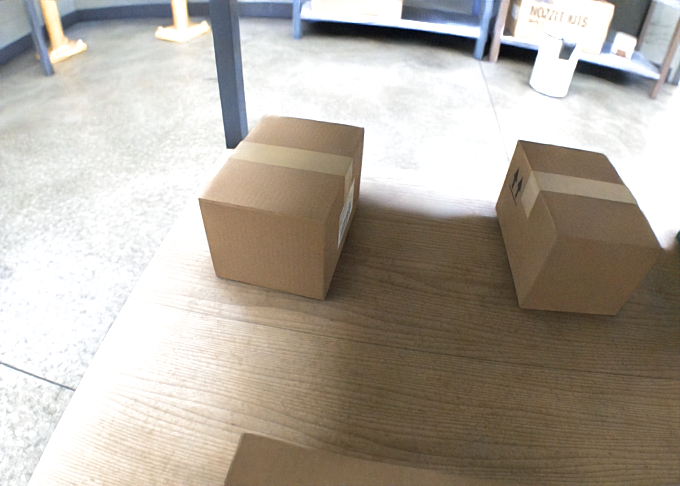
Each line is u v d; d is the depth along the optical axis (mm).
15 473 563
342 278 636
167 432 457
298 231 520
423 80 1678
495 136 1366
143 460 430
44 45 1665
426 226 724
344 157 597
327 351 546
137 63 1810
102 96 1554
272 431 466
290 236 530
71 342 757
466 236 709
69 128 1368
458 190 801
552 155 632
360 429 471
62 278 873
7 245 941
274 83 1607
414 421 478
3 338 749
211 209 532
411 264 659
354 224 722
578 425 467
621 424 463
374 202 766
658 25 1847
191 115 1412
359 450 453
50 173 1167
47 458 417
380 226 720
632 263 509
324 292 592
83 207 1051
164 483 414
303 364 531
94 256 925
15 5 1913
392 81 1653
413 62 1829
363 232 708
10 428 618
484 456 445
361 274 642
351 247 683
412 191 793
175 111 1436
